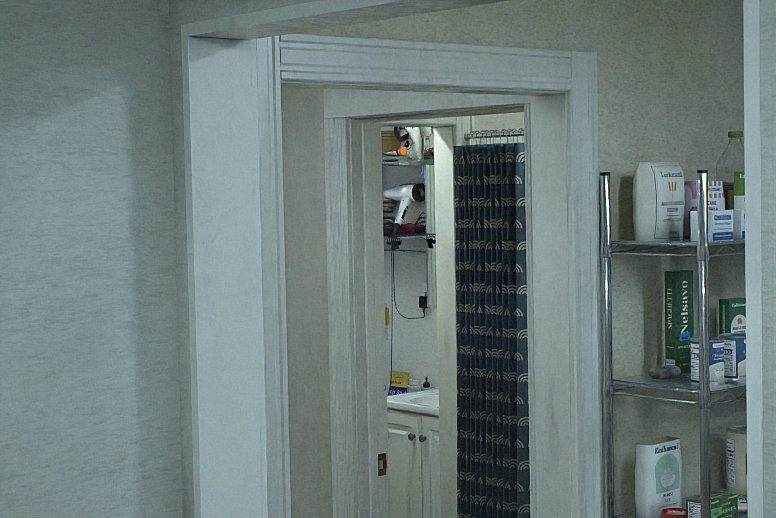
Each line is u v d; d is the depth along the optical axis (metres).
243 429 2.200
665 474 3.789
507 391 5.502
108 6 2.088
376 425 4.548
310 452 4.700
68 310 2.058
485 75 3.488
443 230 5.756
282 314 3.105
